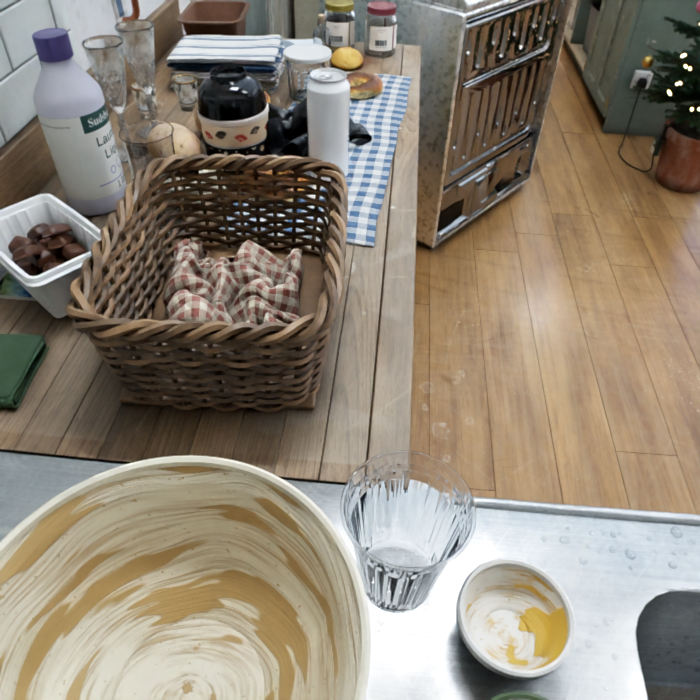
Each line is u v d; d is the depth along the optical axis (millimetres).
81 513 425
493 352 1989
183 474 445
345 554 390
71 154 829
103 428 621
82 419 629
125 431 619
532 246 2428
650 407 1831
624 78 2995
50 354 696
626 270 2327
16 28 870
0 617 384
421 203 2263
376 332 733
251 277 731
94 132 824
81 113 798
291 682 429
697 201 2717
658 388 1887
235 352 562
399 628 483
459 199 2320
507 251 2399
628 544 539
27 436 611
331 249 622
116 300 647
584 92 3604
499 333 2055
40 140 940
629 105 3088
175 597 476
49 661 416
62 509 418
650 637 573
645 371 1939
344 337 725
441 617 490
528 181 2805
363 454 605
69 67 779
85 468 586
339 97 879
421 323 2083
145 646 461
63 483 573
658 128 3156
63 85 777
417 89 1277
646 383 1902
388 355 705
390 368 690
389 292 788
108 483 433
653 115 3111
